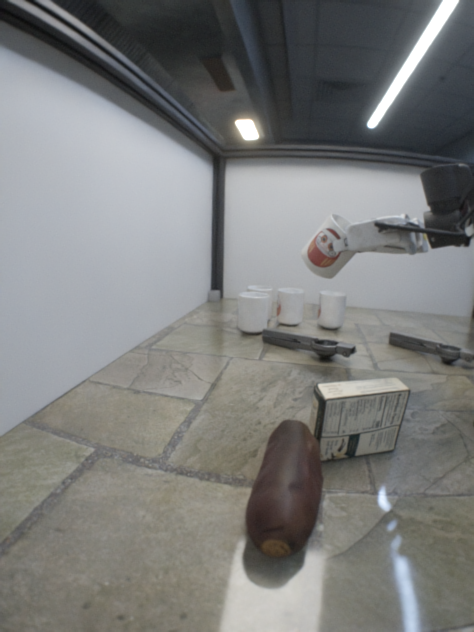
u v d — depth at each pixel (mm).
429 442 353
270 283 1200
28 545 195
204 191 1043
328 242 485
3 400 342
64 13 269
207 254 1142
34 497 251
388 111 3022
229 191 1148
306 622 154
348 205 1063
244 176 1121
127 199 599
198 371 577
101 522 238
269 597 177
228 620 158
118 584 179
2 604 131
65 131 396
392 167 989
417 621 136
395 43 1674
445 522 225
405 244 390
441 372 565
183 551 218
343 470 318
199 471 320
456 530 212
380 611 153
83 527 228
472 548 187
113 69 418
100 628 139
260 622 156
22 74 285
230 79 2159
